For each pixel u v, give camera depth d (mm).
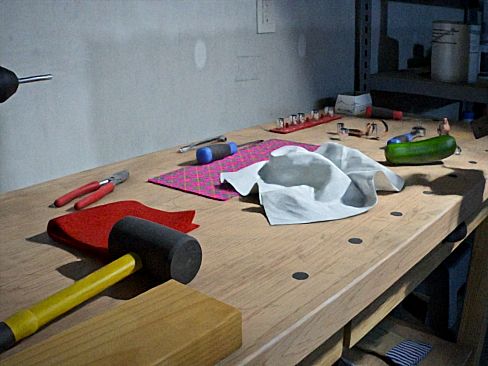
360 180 792
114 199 826
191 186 870
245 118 1360
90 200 797
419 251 695
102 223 693
